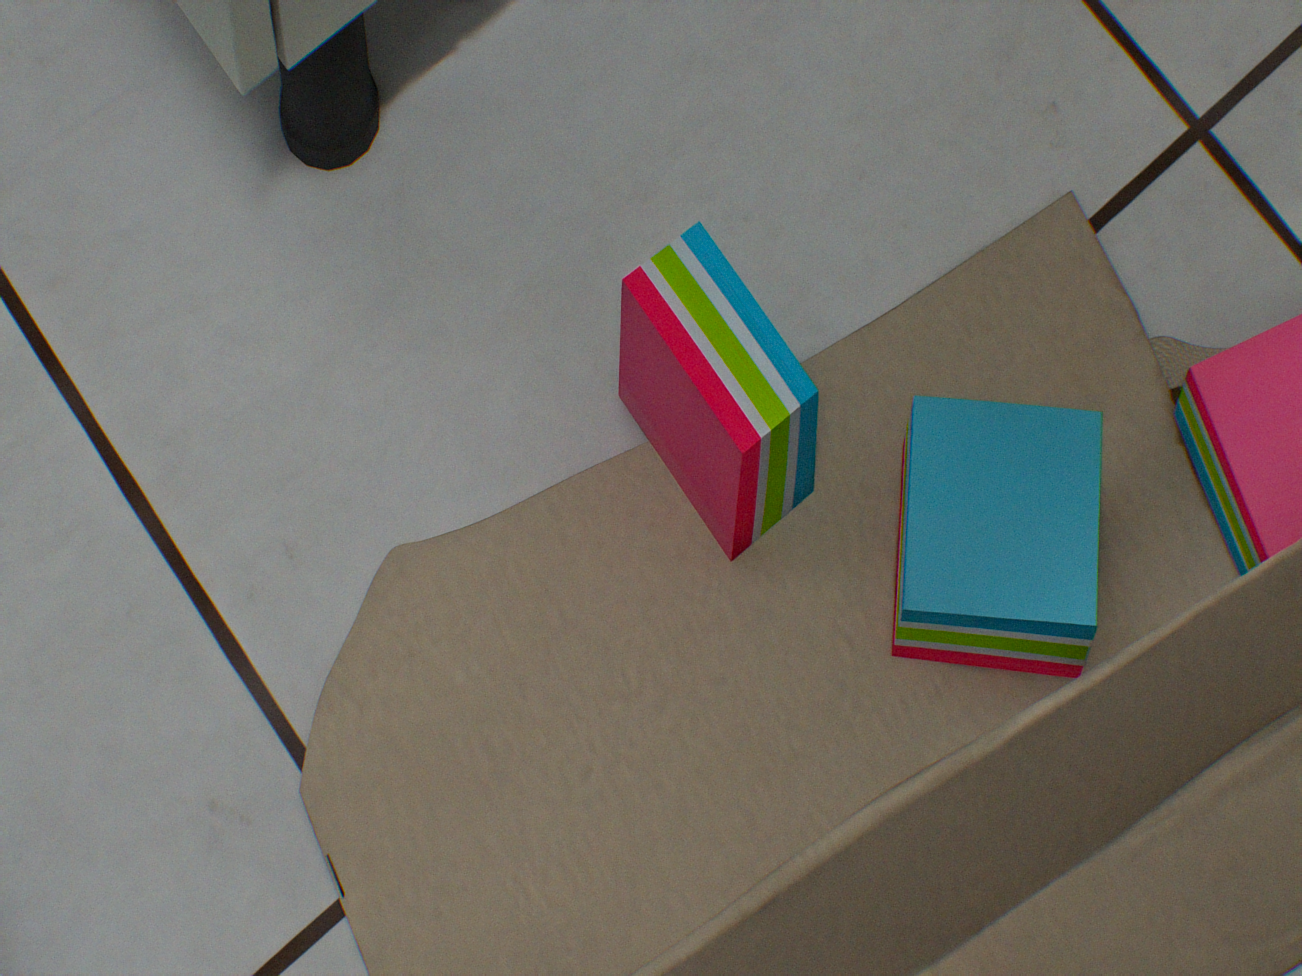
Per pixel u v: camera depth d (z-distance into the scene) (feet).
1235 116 3.826
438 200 3.758
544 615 3.513
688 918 3.372
